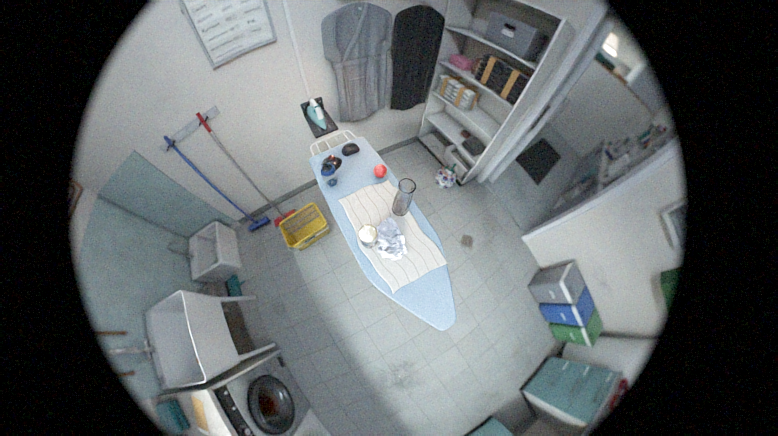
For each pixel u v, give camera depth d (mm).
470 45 1060
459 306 1360
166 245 915
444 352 1181
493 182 1957
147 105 369
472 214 1760
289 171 1519
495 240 1629
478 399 923
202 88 556
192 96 545
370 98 1228
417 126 1960
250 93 777
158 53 251
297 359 1128
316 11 566
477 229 1685
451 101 1403
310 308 1346
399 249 705
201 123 689
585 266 924
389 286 658
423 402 964
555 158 2282
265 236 1621
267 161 1279
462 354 1158
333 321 1307
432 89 1478
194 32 305
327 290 1424
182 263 1038
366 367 1133
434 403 951
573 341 831
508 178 1999
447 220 1728
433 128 2083
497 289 1407
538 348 1075
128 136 362
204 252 1301
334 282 1457
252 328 1210
